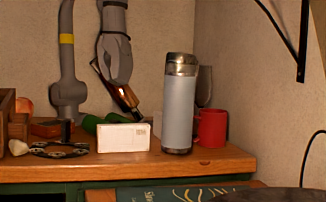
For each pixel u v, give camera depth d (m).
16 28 1.405
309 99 0.877
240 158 1.055
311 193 0.561
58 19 1.441
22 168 0.900
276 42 1.009
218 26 1.357
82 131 1.266
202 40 1.497
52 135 1.163
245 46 1.171
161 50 1.564
